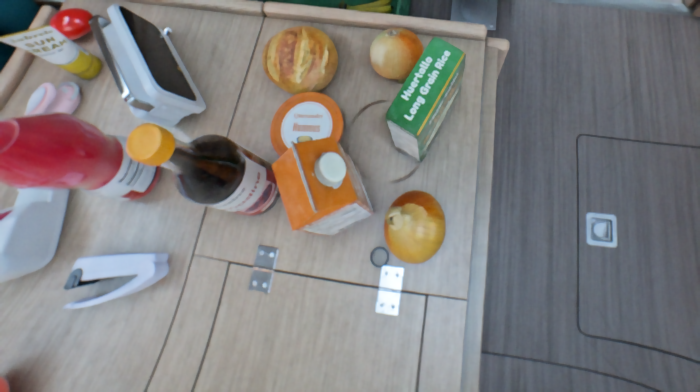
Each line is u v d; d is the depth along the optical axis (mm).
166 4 787
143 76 598
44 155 473
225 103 710
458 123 687
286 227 629
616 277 1207
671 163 1335
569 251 1240
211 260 611
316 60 679
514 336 1153
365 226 628
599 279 1206
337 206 465
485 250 632
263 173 573
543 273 1217
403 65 664
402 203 588
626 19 1548
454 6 1576
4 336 591
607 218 1274
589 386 1107
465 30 733
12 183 476
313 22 769
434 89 537
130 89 619
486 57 759
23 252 583
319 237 622
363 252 613
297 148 460
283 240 622
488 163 684
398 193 646
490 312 1179
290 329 573
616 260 1225
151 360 565
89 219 638
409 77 544
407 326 573
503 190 1315
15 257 575
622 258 1227
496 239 1258
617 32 1527
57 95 699
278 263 609
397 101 531
